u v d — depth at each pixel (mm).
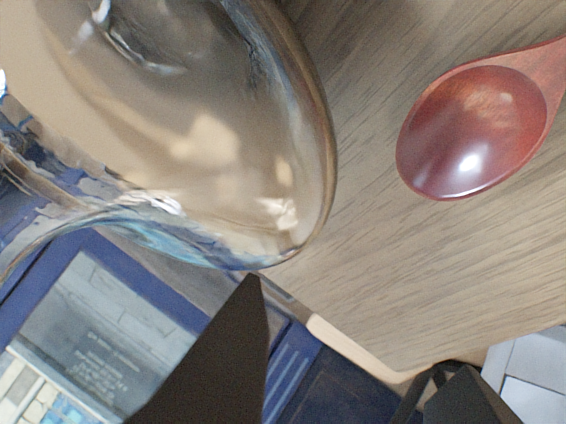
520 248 304
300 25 272
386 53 260
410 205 324
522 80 222
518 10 214
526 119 236
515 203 284
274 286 3230
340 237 377
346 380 3406
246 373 70
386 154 305
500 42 227
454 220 315
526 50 210
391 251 362
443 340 404
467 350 399
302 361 3341
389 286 389
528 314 339
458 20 230
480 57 224
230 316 80
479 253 323
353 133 306
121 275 3200
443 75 235
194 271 3319
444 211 314
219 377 67
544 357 1117
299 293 456
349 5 251
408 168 265
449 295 364
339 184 341
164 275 3266
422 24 240
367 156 313
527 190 274
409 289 381
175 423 57
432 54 248
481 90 241
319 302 451
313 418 3295
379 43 258
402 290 385
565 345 1099
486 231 308
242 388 67
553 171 259
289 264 432
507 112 242
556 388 1106
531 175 267
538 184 268
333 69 282
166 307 3226
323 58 280
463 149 261
